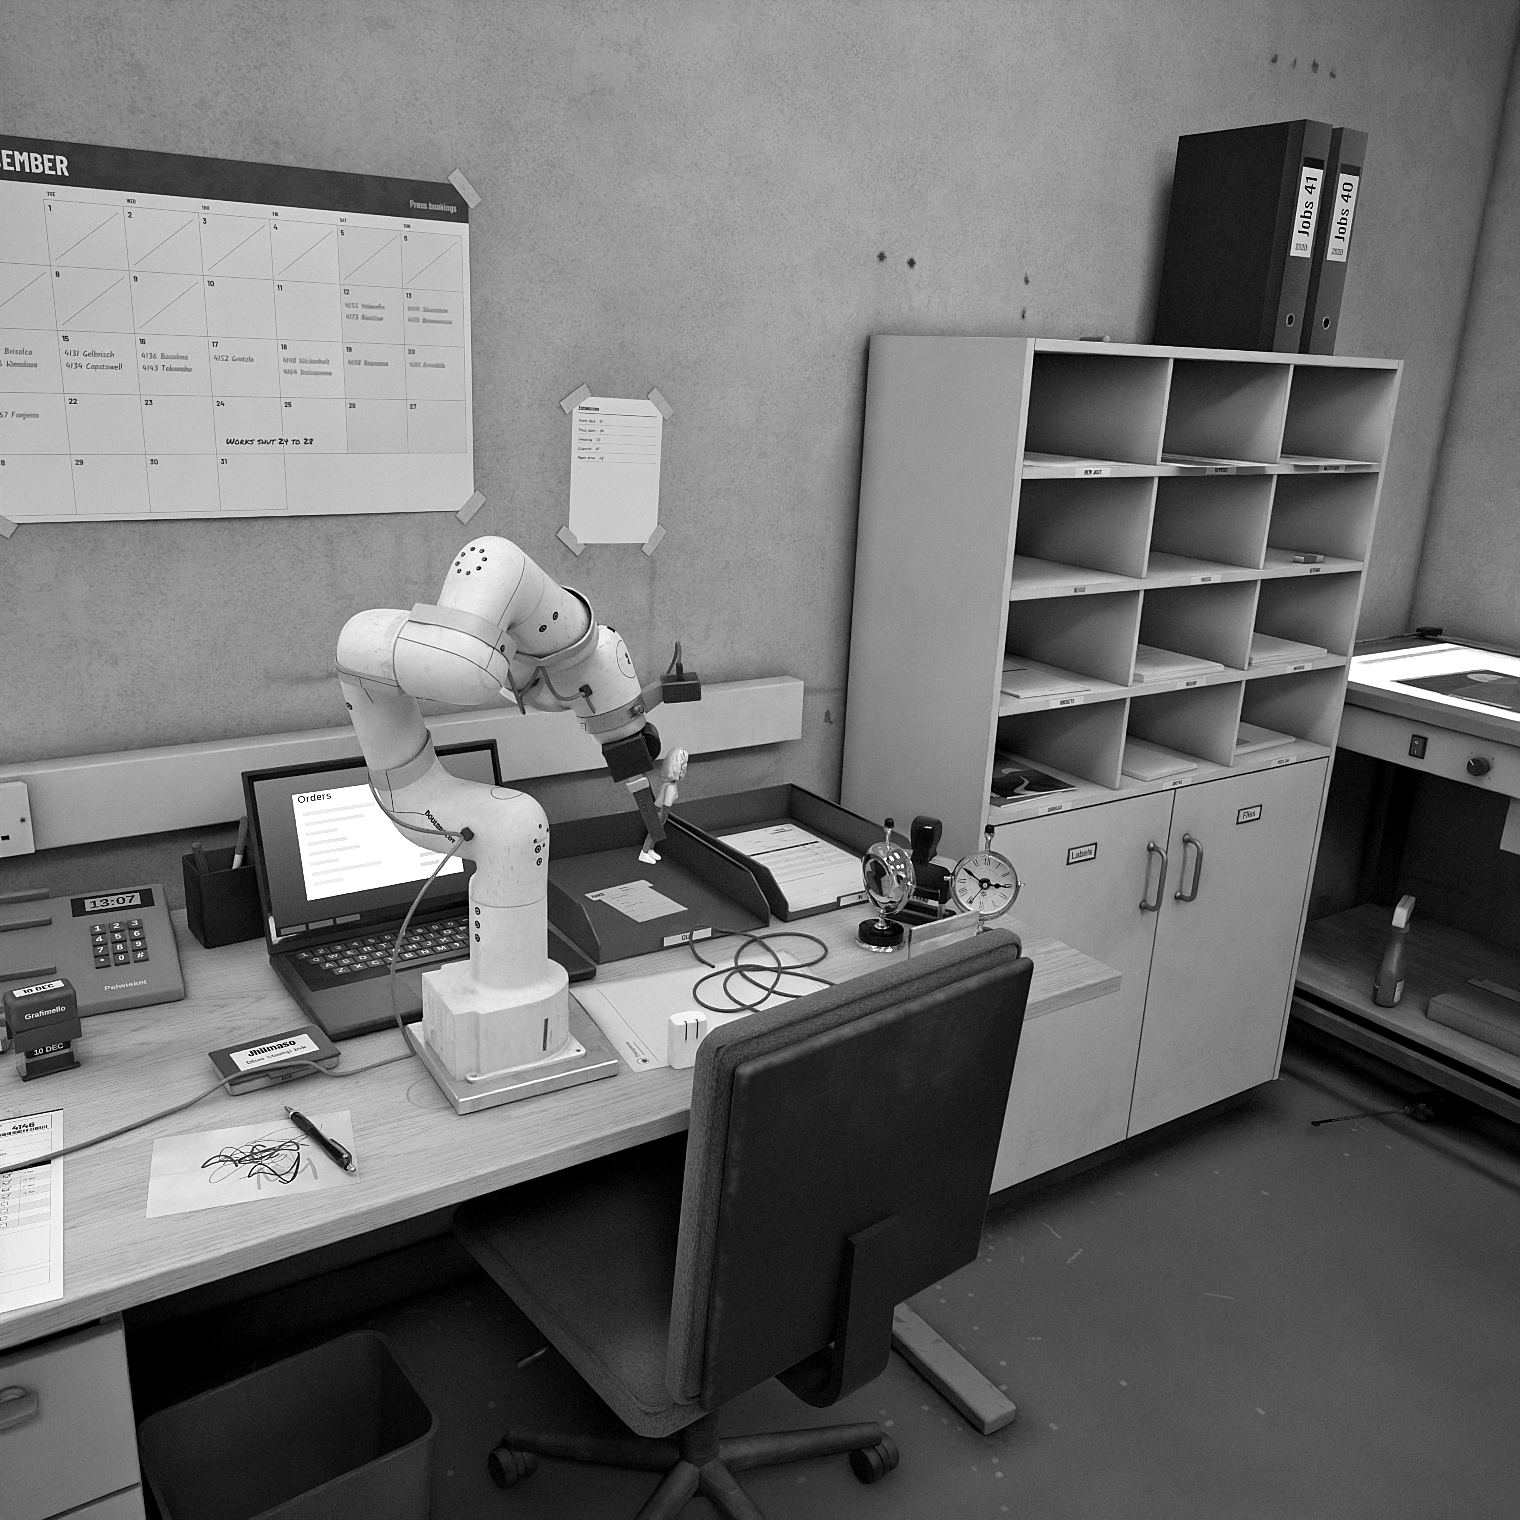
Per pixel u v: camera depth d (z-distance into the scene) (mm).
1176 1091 2564
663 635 2085
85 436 1571
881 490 2159
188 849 1767
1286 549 2569
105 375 1565
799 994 1596
